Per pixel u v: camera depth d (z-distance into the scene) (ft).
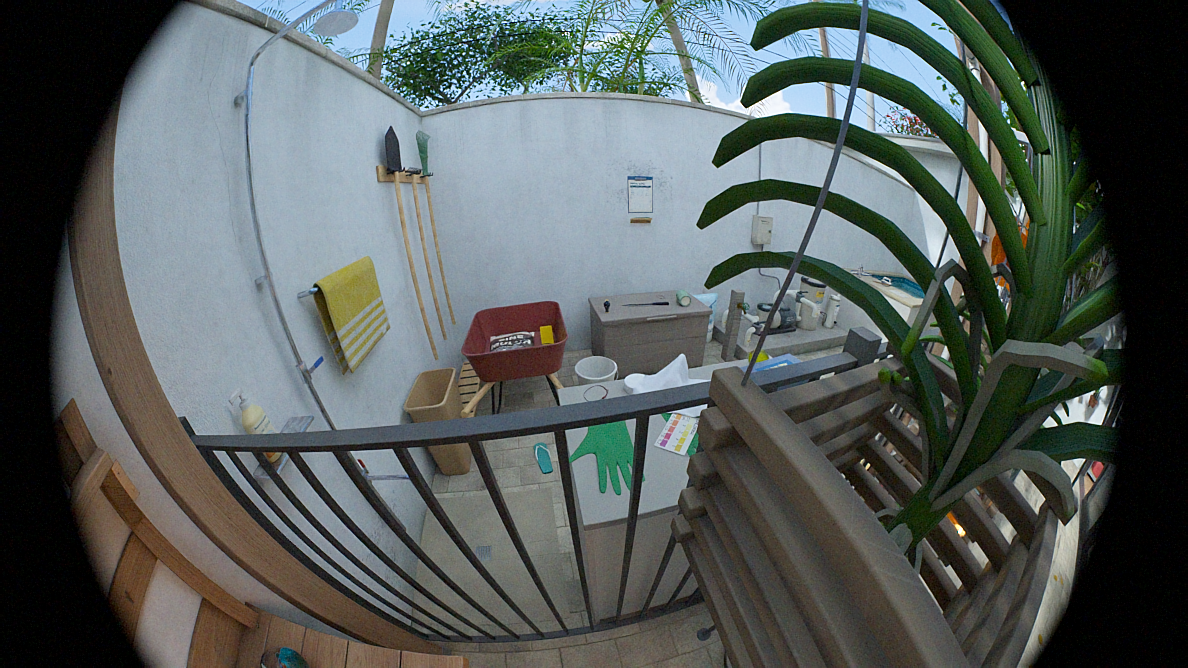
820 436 0.355
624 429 2.373
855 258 10.122
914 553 0.184
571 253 8.290
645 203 7.913
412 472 1.077
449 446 5.117
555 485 5.393
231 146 0.936
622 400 1.133
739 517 0.301
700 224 0.485
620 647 2.862
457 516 4.718
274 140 1.468
